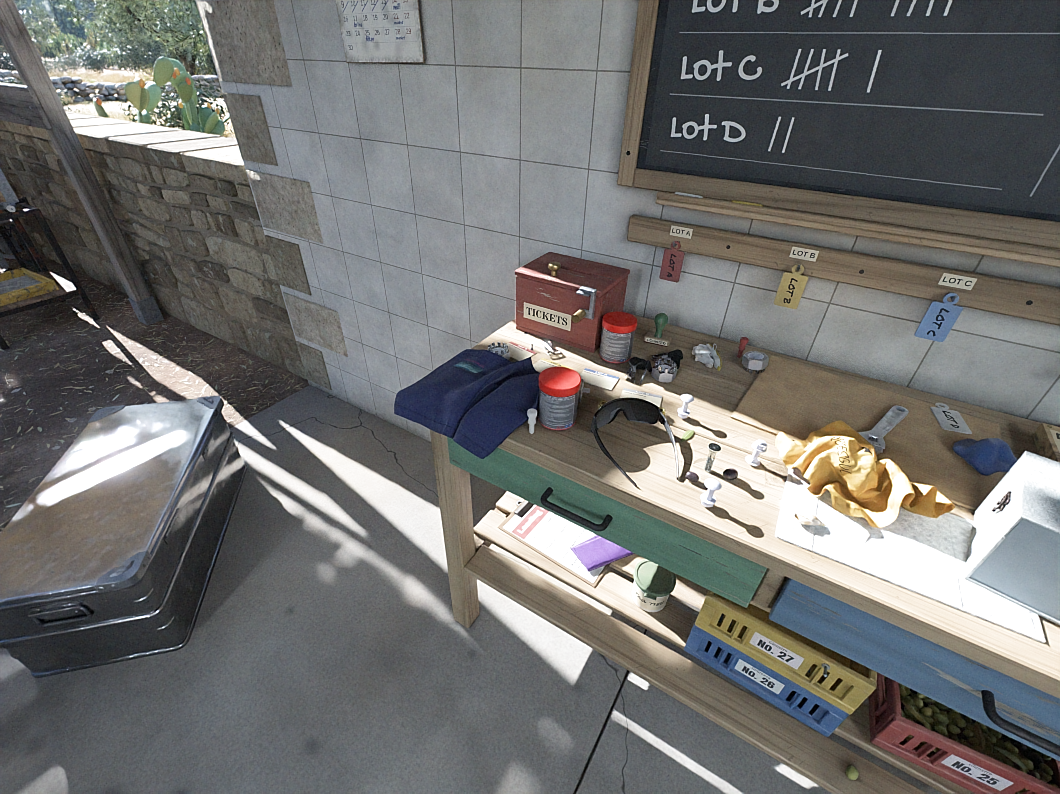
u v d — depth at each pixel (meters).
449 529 1.216
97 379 2.520
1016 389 0.939
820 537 0.697
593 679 1.351
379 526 1.772
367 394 2.248
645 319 1.274
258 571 1.610
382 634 1.444
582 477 0.811
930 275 0.906
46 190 3.174
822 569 0.658
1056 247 0.795
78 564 1.224
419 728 1.245
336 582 1.582
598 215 1.222
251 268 2.270
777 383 1.025
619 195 1.169
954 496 0.767
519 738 1.231
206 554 1.589
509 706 1.291
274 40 1.504
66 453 1.555
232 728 1.238
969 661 0.613
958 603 0.616
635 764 1.190
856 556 0.672
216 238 2.315
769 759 1.204
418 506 1.853
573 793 1.147
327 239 1.850
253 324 2.571
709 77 0.939
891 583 0.642
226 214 2.187
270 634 1.438
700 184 1.033
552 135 1.186
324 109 1.540
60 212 3.239
